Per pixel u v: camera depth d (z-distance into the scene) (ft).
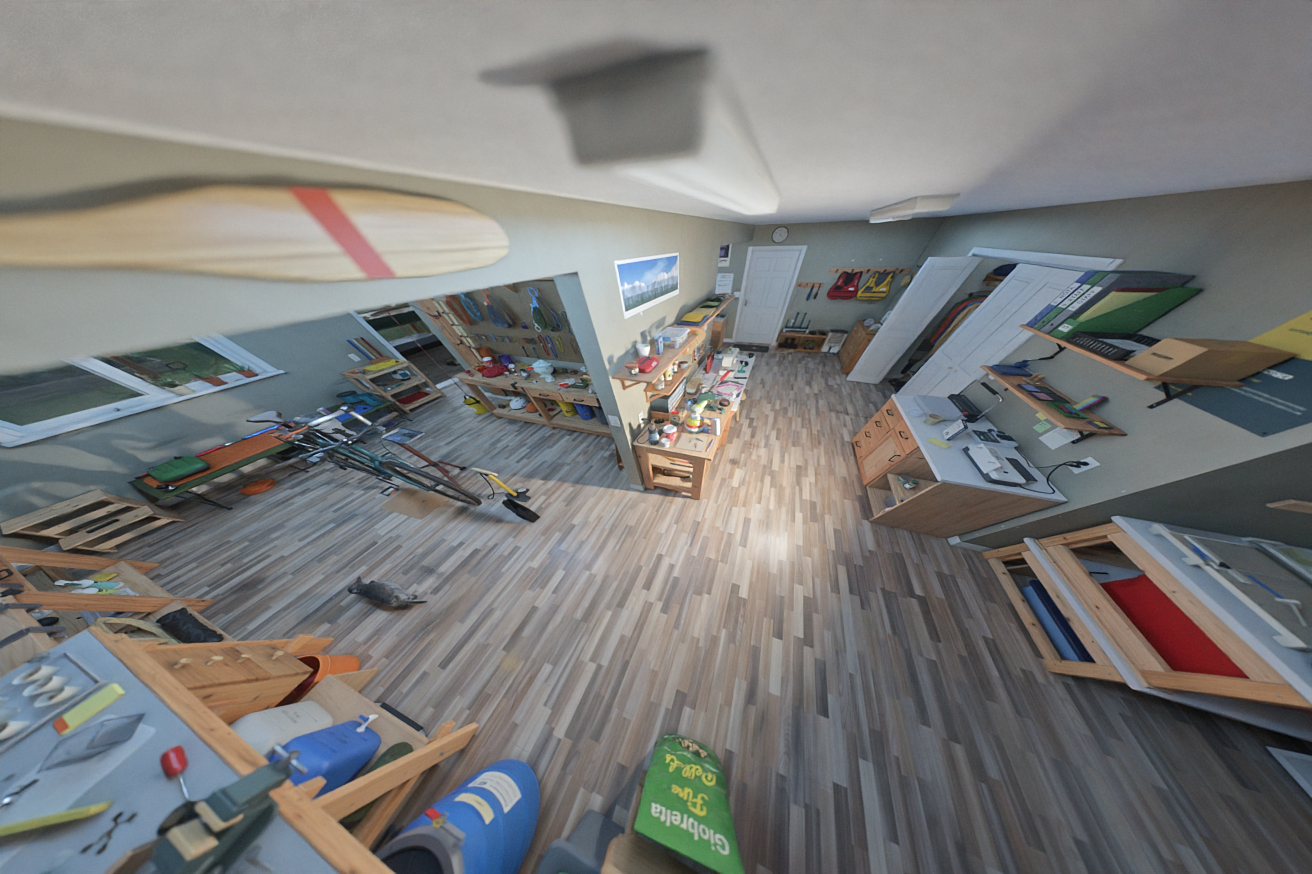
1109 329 4.462
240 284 1.187
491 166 1.579
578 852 2.863
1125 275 4.135
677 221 5.197
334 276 1.385
